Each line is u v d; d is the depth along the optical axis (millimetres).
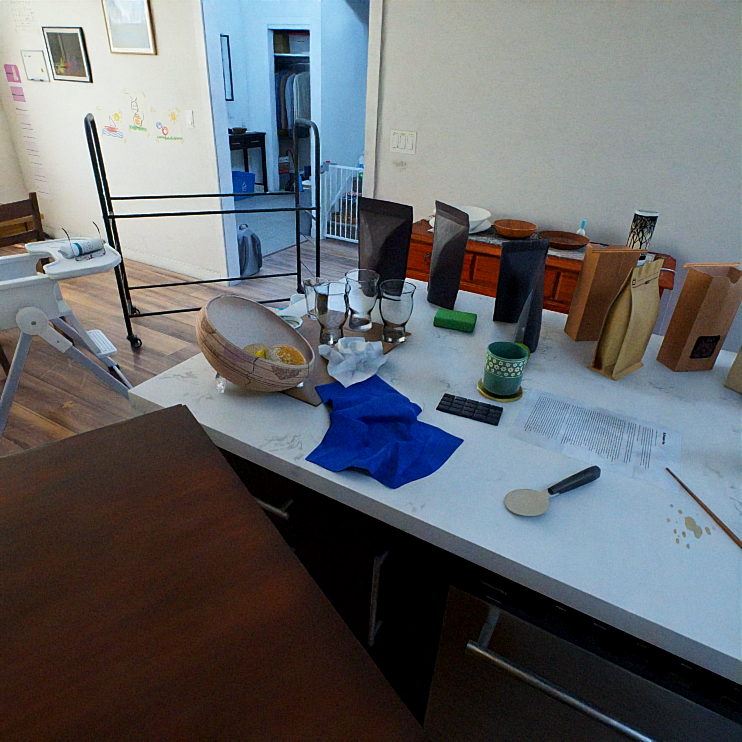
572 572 707
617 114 2344
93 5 3579
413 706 1069
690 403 1109
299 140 7620
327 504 927
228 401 1034
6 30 4122
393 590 936
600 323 1335
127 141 3969
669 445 972
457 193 2862
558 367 1224
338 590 1026
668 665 697
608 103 2344
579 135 2453
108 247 2350
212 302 1052
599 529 778
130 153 4008
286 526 1030
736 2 2003
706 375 1223
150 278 4160
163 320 3480
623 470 902
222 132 3573
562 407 1071
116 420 2476
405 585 913
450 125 2728
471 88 2602
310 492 937
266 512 1038
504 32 2429
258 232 5506
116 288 3941
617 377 1185
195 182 3798
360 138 5499
